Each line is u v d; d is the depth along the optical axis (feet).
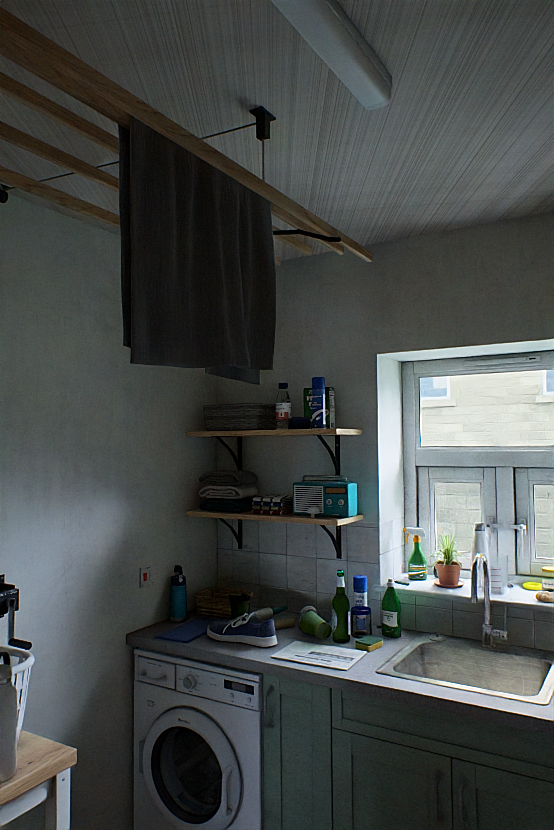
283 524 9.505
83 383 7.861
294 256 9.487
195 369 9.795
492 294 8.051
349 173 6.584
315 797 6.962
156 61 4.632
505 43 4.457
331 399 8.921
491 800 6.036
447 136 5.805
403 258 8.686
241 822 7.374
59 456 7.508
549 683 6.489
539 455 8.605
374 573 8.727
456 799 6.179
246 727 7.389
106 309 8.234
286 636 8.172
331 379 9.183
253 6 4.059
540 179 6.775
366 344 8.921
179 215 3.737
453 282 8.316
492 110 5.356
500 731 5.994
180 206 3.744
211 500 9.314
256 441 9.811
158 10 4.089
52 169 6.429
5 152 6.048
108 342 8.245
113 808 8.054
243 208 4.365
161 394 9.100
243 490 9.127
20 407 7.068
